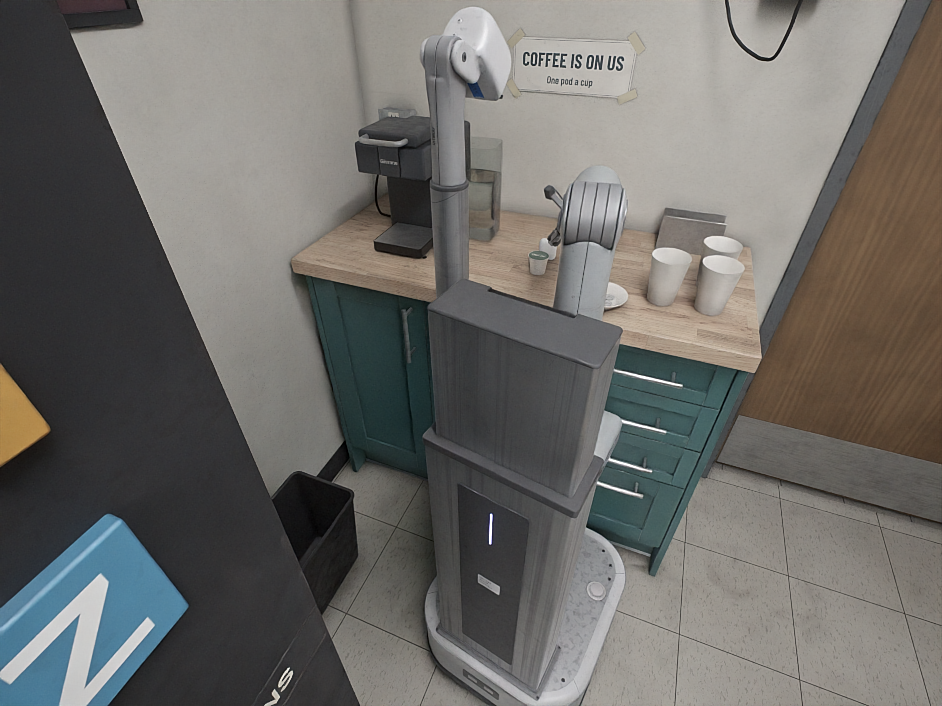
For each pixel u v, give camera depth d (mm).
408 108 1428
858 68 1016
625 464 1229
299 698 232
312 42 1226
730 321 1026
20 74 83
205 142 1012
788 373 1542
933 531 1642
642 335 1000
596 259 698
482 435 690
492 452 699
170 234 986
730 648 1364
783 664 1333
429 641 1278
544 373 562
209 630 161
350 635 1396
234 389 1249
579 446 597
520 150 1376
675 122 1196
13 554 99
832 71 1034
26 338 93
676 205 1306
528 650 967
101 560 113
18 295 90
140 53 854
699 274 1114
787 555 1578
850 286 1330
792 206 1206
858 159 1164
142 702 141
